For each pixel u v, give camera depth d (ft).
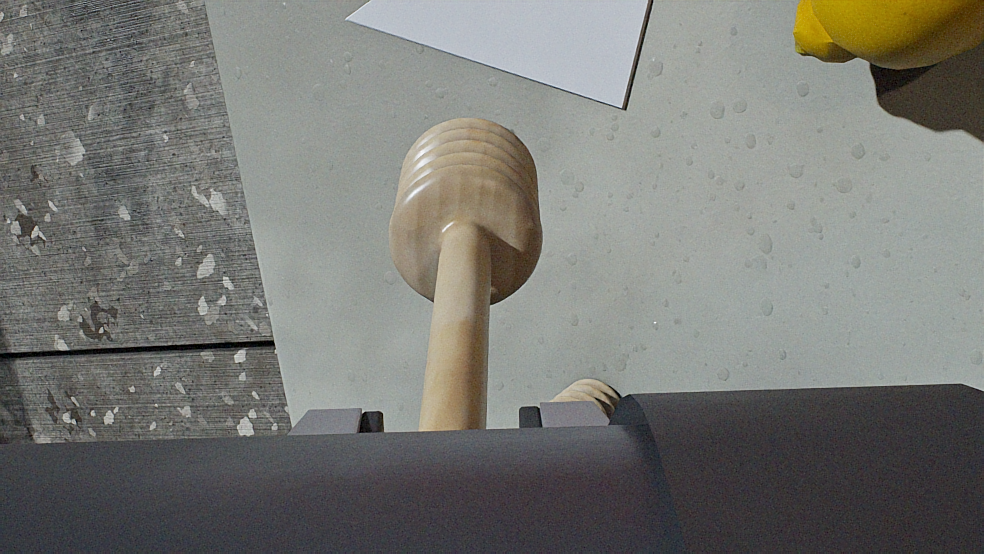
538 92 1.286
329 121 1.411
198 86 5.091
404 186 0.593
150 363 5.564
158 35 5.125
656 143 1.241
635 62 1.230
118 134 5.345
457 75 1.324
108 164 5.409
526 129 1.302
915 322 1.165
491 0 1.282
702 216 1.236
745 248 1.224
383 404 1.466
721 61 1.193
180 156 5.217
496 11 1.283
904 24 0.973
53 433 5.956
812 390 0.165
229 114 1.474
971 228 1.124
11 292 5.867
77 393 5.820
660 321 1.282
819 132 1.166
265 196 1.476
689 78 1.211
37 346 5.870
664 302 1.276
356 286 1.446
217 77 5.037
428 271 0.582
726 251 1.233
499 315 1.367
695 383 1.280
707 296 1.253
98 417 5.792
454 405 0.415
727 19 1.181
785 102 1.174
